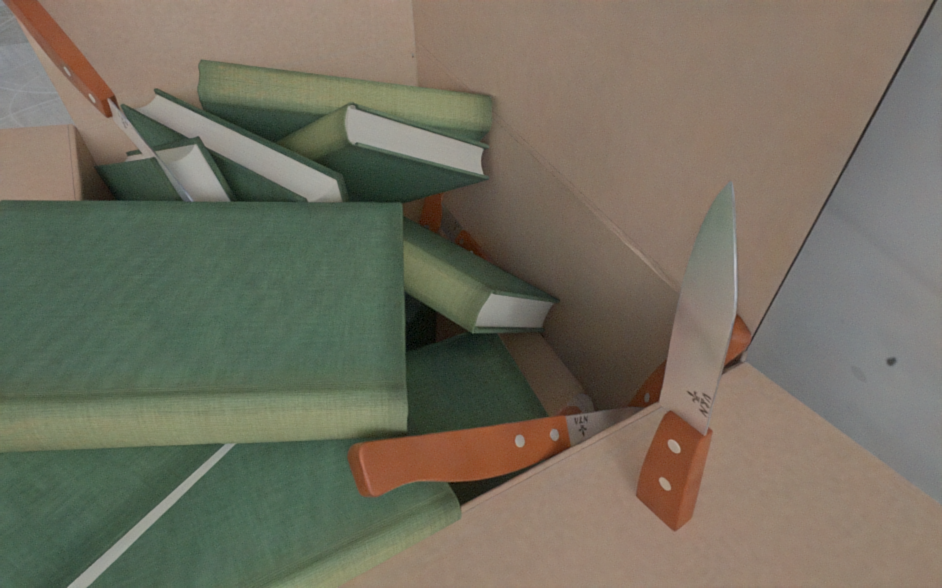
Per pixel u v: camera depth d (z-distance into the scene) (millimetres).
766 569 236
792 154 258
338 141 429
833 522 249
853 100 226
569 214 446
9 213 318
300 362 254
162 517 245
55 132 485
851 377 359
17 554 211
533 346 564
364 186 542
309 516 251
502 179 530
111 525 221
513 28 425
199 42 507
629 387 456
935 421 314
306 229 327
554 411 514
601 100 364
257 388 242
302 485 261
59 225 313
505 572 245
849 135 232
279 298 283
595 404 519
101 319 264
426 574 248
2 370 239
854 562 235
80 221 317
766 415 297
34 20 355
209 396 237
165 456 244
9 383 234
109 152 529
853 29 217
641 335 415
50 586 203
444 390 399
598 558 247
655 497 254
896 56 207
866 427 358
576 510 265
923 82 275
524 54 424
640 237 377
